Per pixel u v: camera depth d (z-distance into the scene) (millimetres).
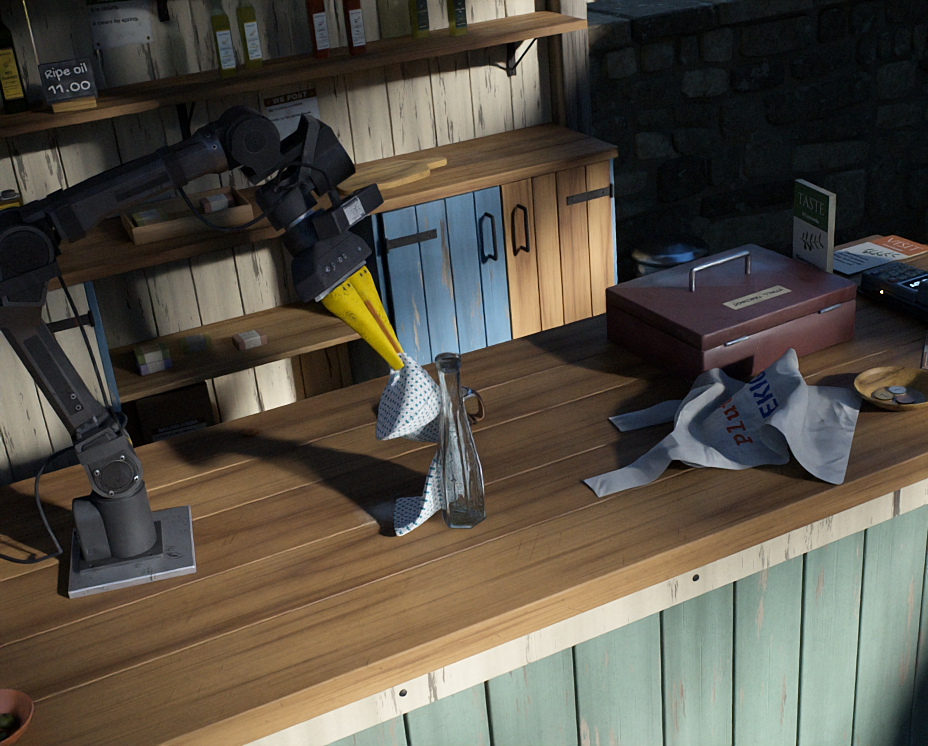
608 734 1537
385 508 1558
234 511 1585
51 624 1397
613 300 1907
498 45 3546
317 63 3147
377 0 3339
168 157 1335
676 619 1518
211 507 1600
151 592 1437
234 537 1529
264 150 1361
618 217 3994
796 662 1653
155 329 3388
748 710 1643
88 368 2955
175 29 3129
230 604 1401
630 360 1886
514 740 1465
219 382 3530
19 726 1235
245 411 3600
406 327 3309
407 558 1453
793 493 1506
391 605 1372
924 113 4461
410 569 1435
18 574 1497
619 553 1424
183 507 1585
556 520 1499
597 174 3409
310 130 1385
